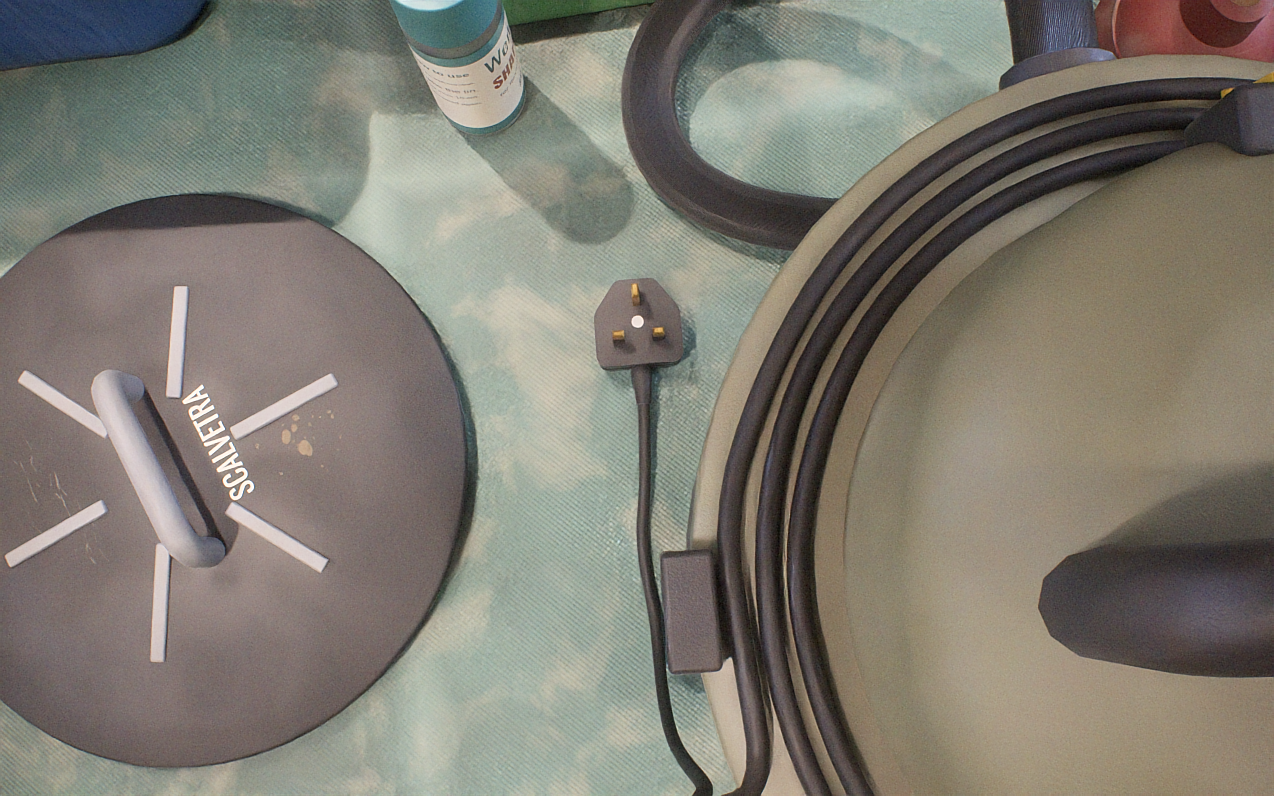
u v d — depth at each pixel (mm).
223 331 638
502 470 657
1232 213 261
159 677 614
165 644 614
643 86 652
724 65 691
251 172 682
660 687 614
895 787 328
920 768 303
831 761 325
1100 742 241
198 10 686
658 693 611
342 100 688
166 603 616
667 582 327
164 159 683
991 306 277
